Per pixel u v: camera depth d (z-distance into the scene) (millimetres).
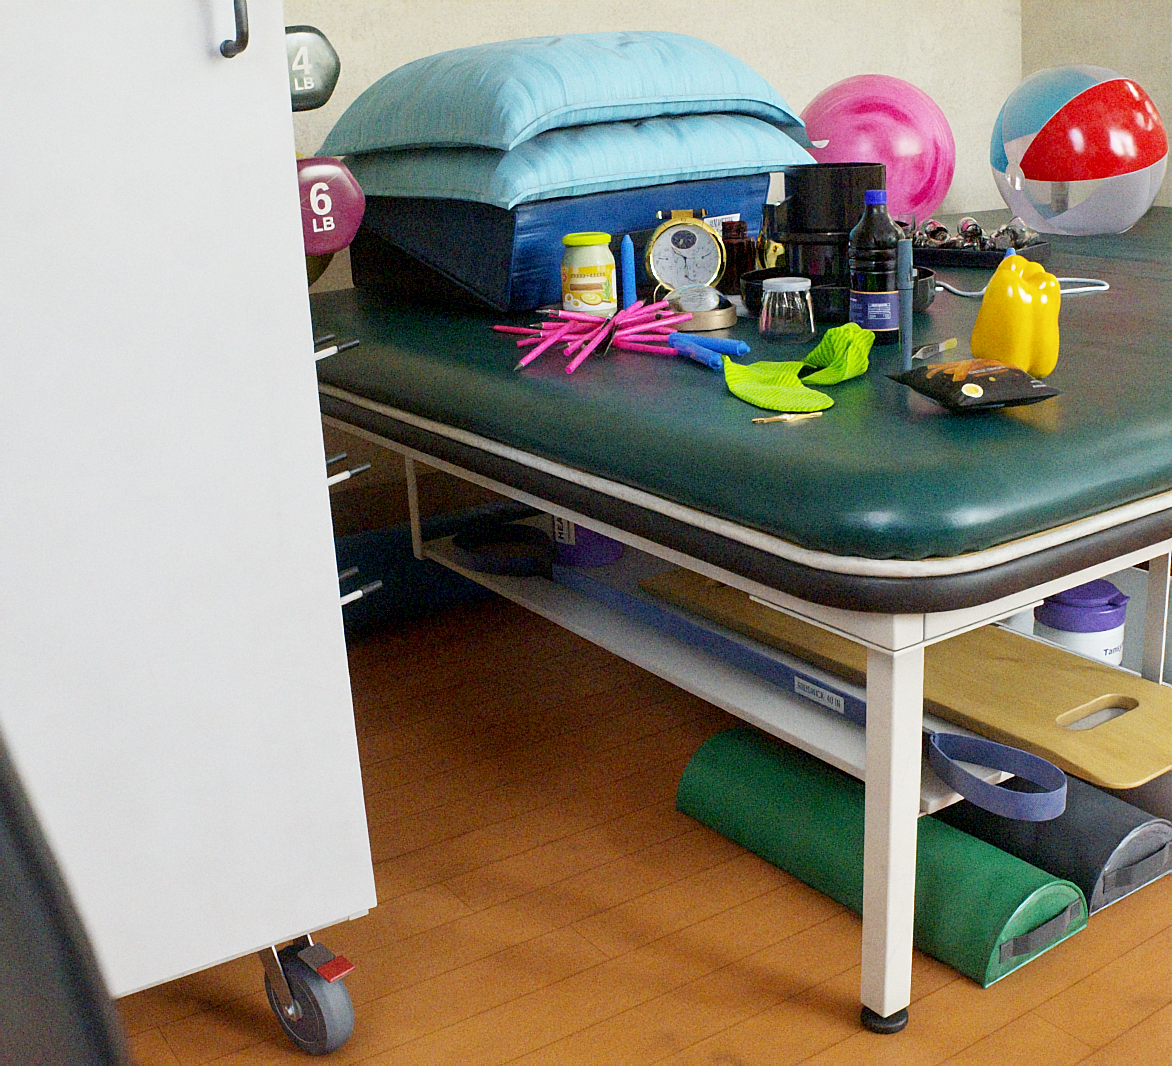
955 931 1278
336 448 2613
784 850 1464
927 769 1307
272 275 1001
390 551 2186
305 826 1111
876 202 1496
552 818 1611
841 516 1028
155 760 1030
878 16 3096
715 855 1512
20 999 93
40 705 973
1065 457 1085
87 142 909
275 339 1013
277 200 991
